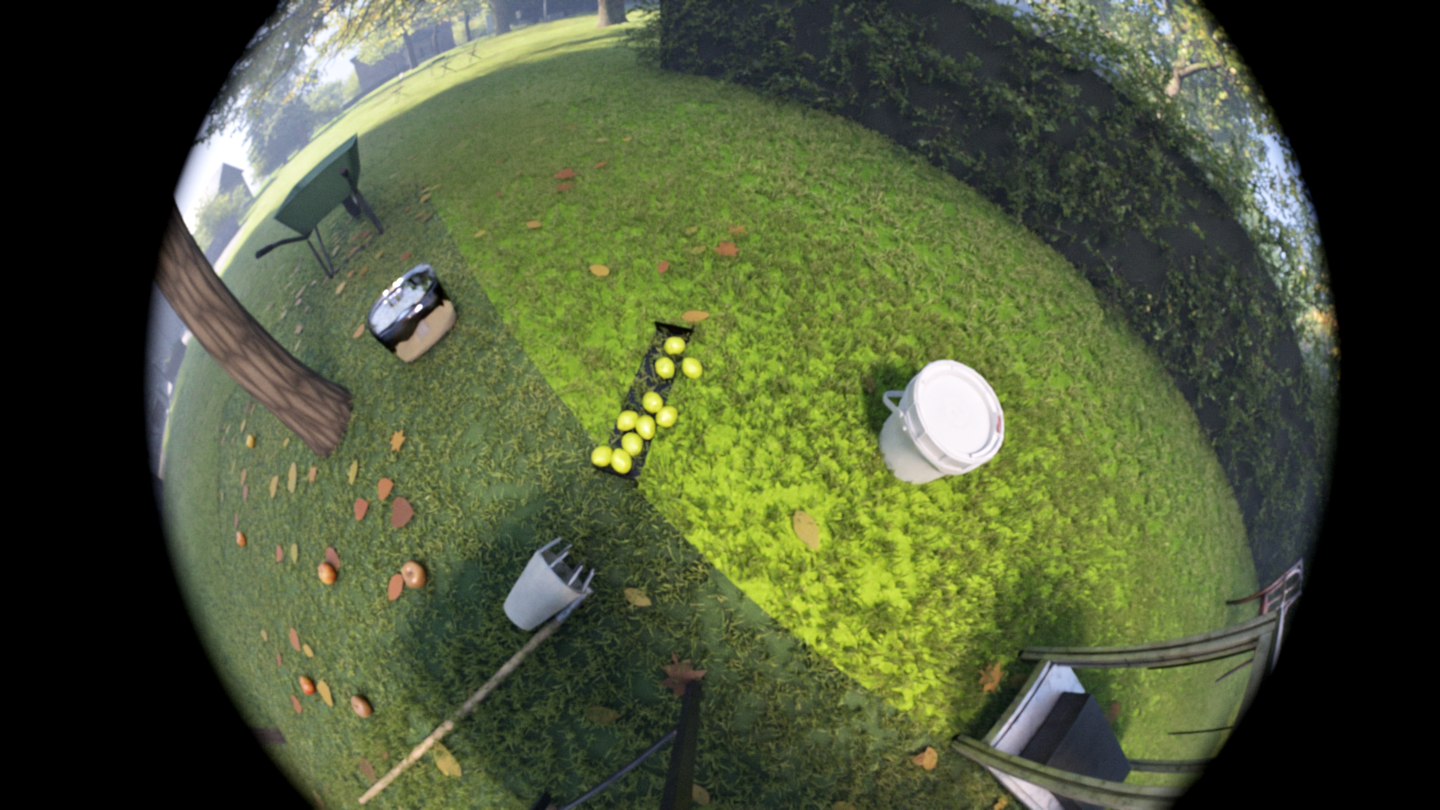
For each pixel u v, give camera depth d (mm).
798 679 614
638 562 721
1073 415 998
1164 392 1164
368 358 890
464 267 1128
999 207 1754
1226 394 798
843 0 1389
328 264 1072
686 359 936
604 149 1613
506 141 1734
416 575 563
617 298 1050
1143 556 695
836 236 1298
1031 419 974
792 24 1739
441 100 3099
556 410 873
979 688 567
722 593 704
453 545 666
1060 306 1336
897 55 1514
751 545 731
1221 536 667
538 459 798
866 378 979
